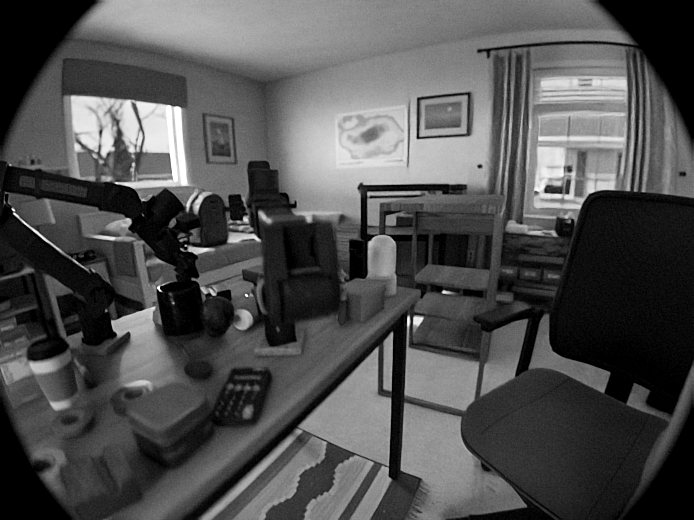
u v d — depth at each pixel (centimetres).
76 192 55.8
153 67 285.7
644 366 77.2
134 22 217.8
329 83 366.0
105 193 59.7
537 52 256.9
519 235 254.9
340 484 114.2
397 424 107.5
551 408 84.7
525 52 249.1
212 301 65.1
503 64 268.4
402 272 338.6
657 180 227.8
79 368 54.1
